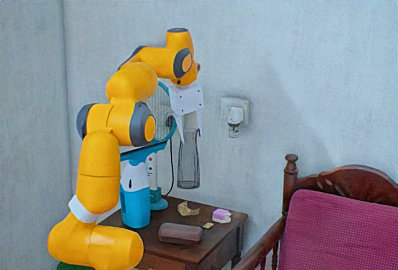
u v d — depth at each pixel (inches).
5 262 116.79
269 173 111.26
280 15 102.87
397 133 100.41
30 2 111.71
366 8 97.19
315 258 102.30
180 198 120.12
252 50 106.41
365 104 101.21
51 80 119.54
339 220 101.50
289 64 104.48
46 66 117.77
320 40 101.35
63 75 122.20
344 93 102.10
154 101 116.70
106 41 117.37
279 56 104.80
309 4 100.52
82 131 76.81
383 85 99.28
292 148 108.26
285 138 108.28
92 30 117.95
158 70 89.47
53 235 75.60
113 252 73.96
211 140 114.12
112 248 73.98
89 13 117.22
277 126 108.28
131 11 113.60
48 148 121.87
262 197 113.08
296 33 102.61
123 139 76.33
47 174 122.82
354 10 97.98
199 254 101.18
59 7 118.22
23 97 113.97
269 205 112.95
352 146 103.93
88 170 73.73
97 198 73.87
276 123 108.20
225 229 108.44
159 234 104.27
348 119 102.98
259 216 114.35
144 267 104.17
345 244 100.75
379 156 102.57
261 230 114.96
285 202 108.30
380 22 96.91
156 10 111.56
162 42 112.78
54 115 121.83
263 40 105.16
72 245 74.72
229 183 115.01
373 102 100.62
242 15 105.46
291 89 105.50
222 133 112.85
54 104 121.33
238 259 114.97
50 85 119.52
